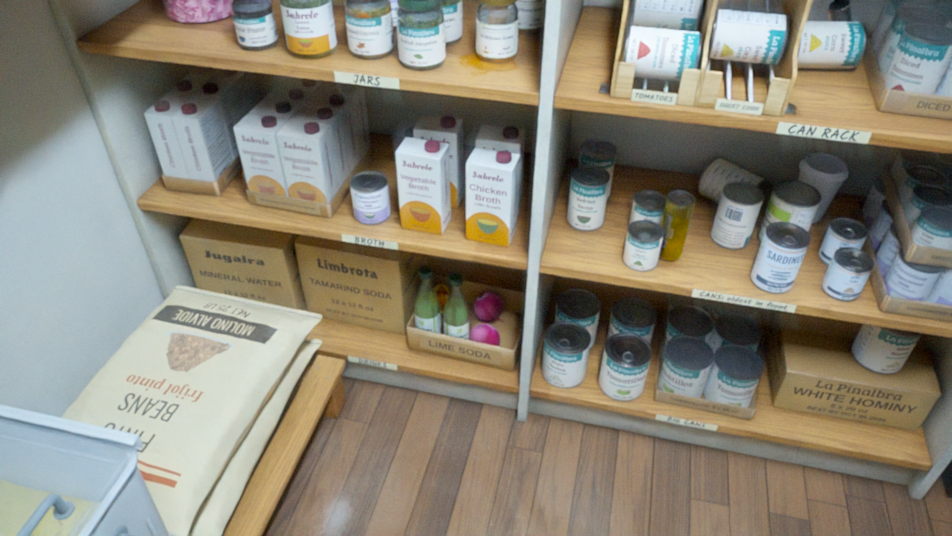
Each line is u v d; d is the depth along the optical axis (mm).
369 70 1221
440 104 1674
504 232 1407
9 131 1232
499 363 1671
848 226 1366
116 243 1547
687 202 1324
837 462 1595
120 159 1482
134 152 1521
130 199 1546
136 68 1486
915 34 1060
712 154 1591
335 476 1606
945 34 1060
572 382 1632
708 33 1094
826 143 1512
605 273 1370
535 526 1515
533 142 1680
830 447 1527
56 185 1355
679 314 1657
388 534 1501
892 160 1502
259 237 1678
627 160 1652
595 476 1606
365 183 1455
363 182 1461
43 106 1296
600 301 1861
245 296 1776
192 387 1367
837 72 1217
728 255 1411
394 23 1332
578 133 1637
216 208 1528
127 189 1528
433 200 1405
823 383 1525
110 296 1555
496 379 1663
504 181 1329
